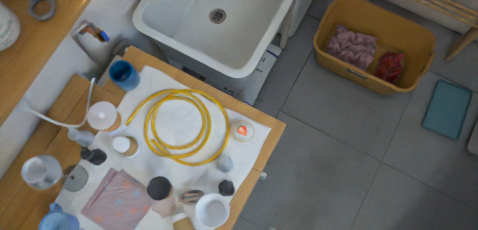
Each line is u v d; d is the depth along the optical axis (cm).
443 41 224.8
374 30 217.9
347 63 195.7
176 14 161.8
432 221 198.9
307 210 201.2
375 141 210.2
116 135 121.1
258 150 119.2
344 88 218.3
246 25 167.2
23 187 117.4
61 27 80.4
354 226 198.8
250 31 166.4
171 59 166.4
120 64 120.3
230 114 122.3
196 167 118.2
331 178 205.3
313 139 211.0
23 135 118.5
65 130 121.9
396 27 207.9
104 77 131.7
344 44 218.9
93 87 125.5
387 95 216.8
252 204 202.4
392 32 212.4
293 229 198.9
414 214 199.9
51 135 121.5
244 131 114.0
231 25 167.3
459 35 225.7
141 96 124.3
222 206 114.7
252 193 203.9
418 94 216.7
